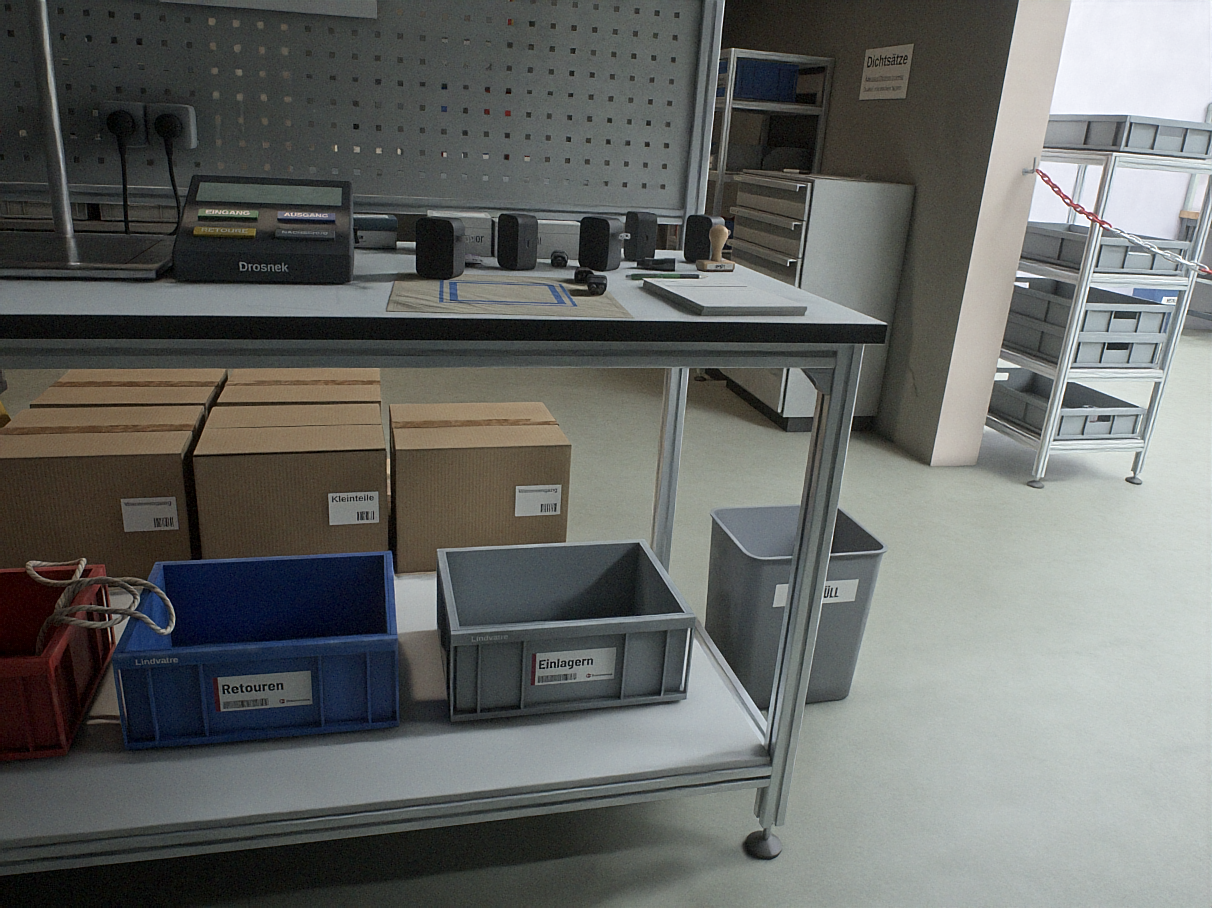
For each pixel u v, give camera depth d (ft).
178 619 5.105
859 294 11.553
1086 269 9.744
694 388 13.855
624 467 10.377
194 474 6.002
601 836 4.896
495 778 4.330
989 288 10.429
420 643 5.415
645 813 5.086
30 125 4.705
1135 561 8.769
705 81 5.487
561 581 5.622
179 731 4.362
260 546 6.295
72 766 4.197
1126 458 11.902
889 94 11.720
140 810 3.966
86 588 4.679
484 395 12.781
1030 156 9.977
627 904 4.466
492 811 4.299
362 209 5.263
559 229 4.964
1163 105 20.058
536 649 4.692
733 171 13.639
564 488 6.724
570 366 3.617
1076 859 4.924
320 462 6.207
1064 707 6.322
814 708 6.144
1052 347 10.494
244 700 4.388
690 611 4.869
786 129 14.669
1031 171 9.921
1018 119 9.788
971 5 10.082
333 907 4.330
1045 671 6.761
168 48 4.741
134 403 6.889
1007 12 9.514
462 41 5.078
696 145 5.568
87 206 14.664
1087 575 8.402
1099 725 6.138
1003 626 7.383
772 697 4.601
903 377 11.617
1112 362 10.376
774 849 4.826
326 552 6.440
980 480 10.719
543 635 4.631
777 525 6.500
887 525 9.247
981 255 10.254
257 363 3.319
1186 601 8.008
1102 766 5.714
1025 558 8.682
